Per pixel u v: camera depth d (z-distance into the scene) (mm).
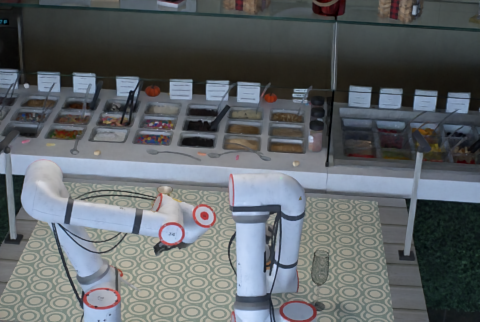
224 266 3598
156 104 4808
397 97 4728
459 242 4380
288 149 4425
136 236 3768
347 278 3556
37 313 3282
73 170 4237
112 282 3095
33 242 3696
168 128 4561
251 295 2932
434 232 4347
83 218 2820
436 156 4461
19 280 3458
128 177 4236
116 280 3117
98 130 4507
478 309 4519
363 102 4746
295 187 2946
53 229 2945
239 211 2915
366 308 3387
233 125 4646
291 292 3221
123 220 2842
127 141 4383
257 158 4277
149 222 2858
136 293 3416
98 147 4315
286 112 4787
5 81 4875
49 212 2800
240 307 2933
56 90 4872
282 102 4865
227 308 3355
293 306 2994
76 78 4845
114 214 2838
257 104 4829
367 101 4741
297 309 2981
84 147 4310
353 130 4747
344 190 4203
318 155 4329
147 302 3369
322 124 4306
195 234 3023
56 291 3406
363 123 4756
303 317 2944
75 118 4613
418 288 3515
